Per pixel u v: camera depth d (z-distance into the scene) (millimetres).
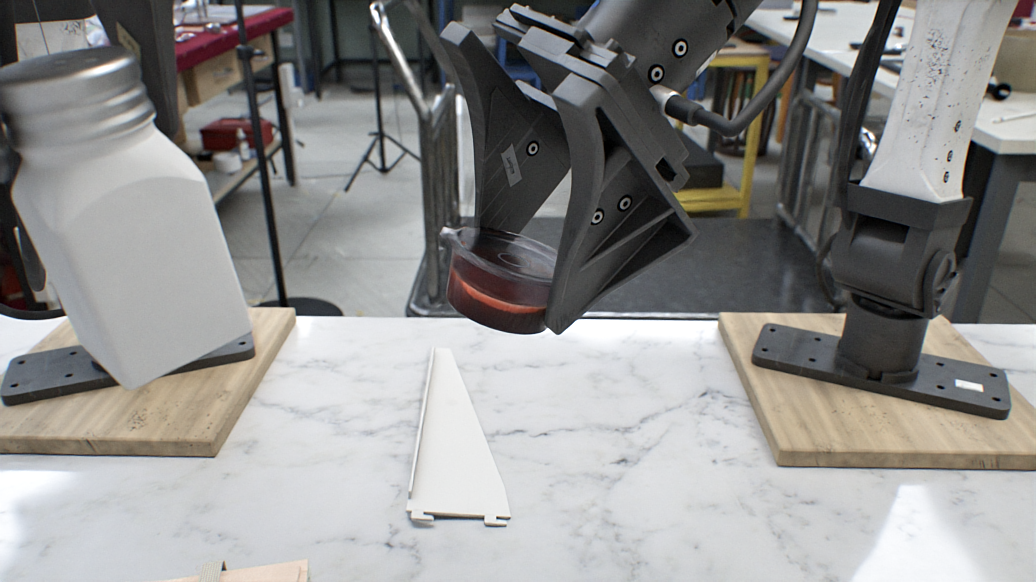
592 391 676
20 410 622
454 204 2248
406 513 539
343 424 633
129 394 642
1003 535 518
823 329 740
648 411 648
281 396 670
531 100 379
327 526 527
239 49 1961
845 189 578
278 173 3728
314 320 795
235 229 3063
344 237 2985
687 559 499
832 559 499
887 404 627
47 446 593
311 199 3384
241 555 504
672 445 607
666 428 627
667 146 339
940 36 532
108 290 227
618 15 327
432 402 646
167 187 230
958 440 584
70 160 216
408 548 509
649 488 561
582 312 361
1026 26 2724
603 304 1821
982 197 2684
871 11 3154
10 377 648
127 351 237
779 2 3191
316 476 574
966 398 616
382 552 506
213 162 3127
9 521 532
